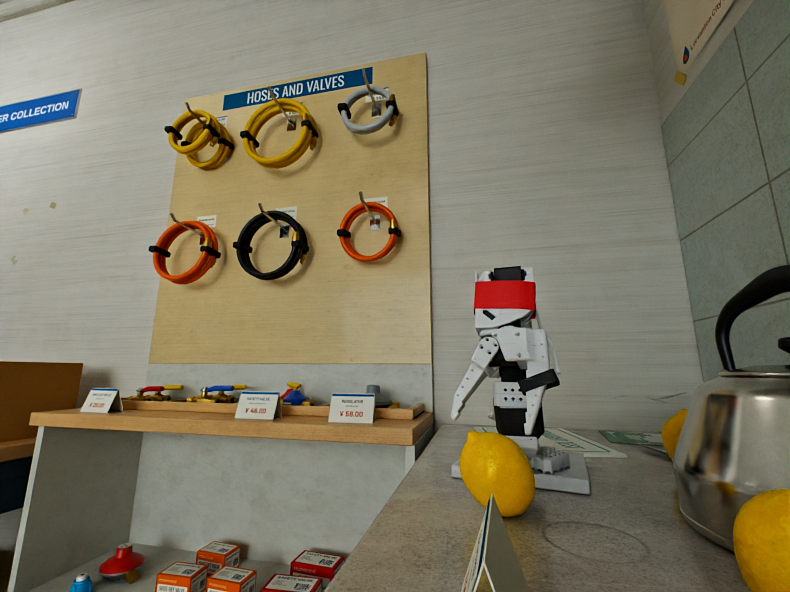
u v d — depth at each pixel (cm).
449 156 111.0
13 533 120.7
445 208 108.0
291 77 131.9
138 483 111.3
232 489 103.9
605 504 37.4
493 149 108.1
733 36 70.0
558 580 23.6
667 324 88.6
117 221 137.7
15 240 148.8
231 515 102.5
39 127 159.7
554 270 97.2
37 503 86.6
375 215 110.4
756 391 28.0
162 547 105.1
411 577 23.9
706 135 79.2
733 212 72.1
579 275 95.5
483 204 105.5
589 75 105.8
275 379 107.6
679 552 27.4
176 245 126.3
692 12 83.2
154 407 94.3
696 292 85.3
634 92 101.7
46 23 174.0
